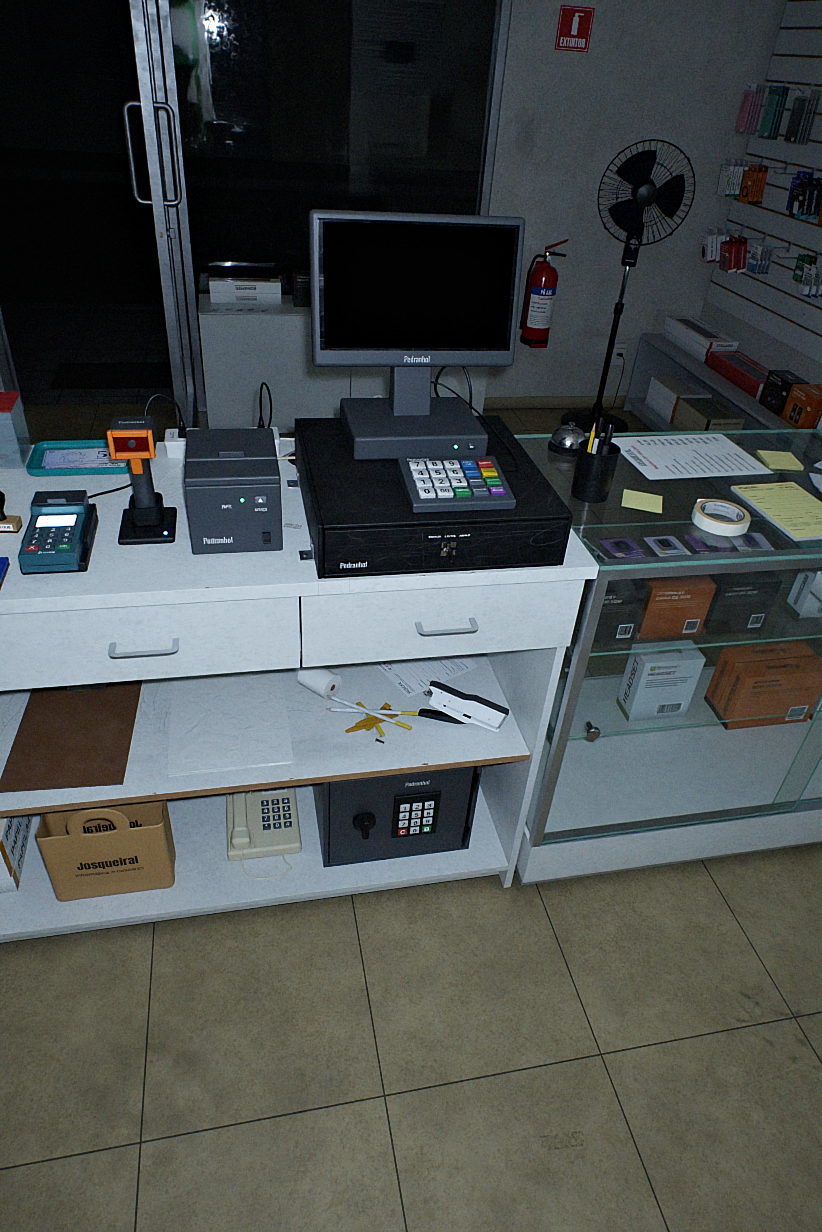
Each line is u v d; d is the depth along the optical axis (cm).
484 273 132.5
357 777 159.2
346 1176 140.5
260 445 130.0
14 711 165.8
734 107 381.4
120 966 169.0
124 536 127.8
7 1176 137.1
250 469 122.6
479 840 191.4
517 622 139.2
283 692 175.8
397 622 133.7
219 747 160.8
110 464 150.4
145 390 436.1
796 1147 149.1
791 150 359.8
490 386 440.8
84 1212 133.7
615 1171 143.9
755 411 346.6
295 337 369.3
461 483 126.1
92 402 417.4
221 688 175.3
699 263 423.4
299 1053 156.9
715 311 427.0
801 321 360.7
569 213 394.9
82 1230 131.7
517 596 135.7
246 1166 140.7
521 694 169.0
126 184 1074.0
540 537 126.6
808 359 360.4
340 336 132.1
